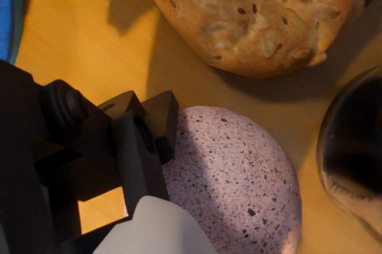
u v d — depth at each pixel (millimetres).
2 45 130
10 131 62
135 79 169
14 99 67
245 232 127
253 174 129
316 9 153
